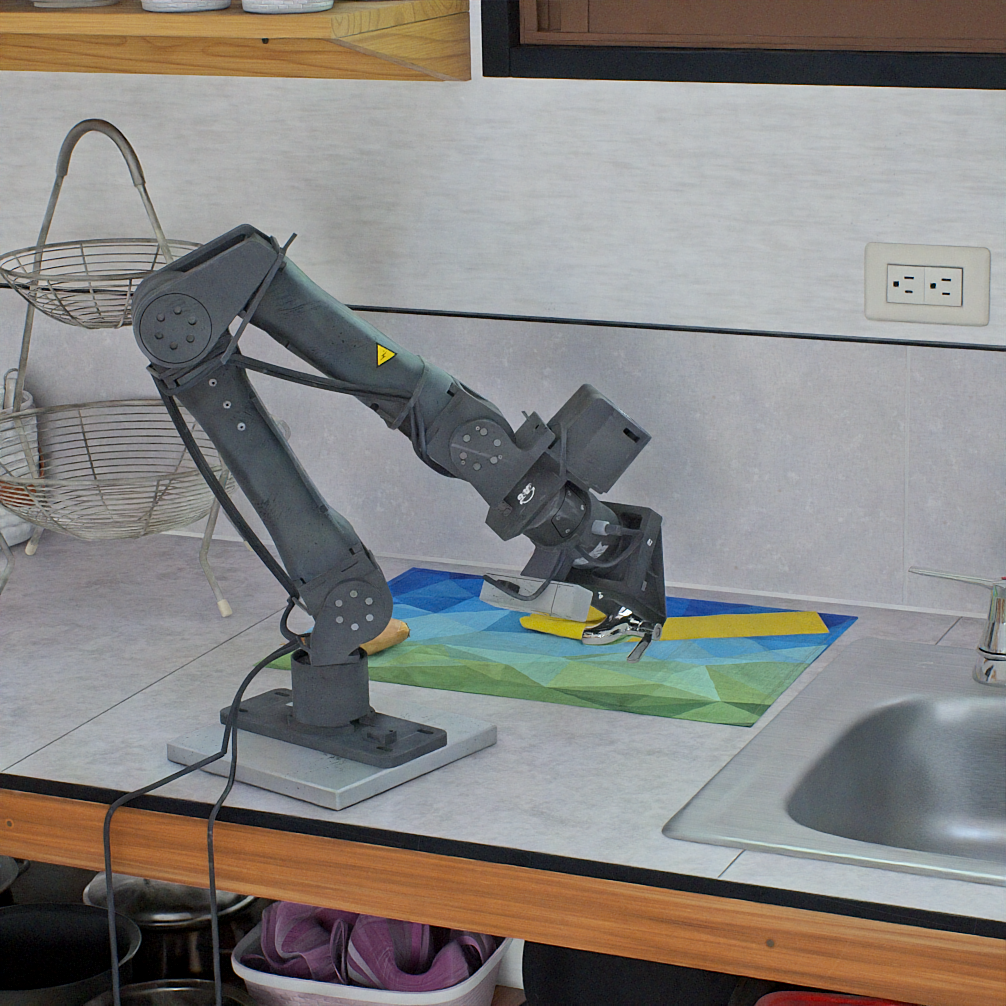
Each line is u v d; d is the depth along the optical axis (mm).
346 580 2121
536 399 2630
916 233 2447
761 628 2468
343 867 2046
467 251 2635
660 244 2551
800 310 2510
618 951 1965
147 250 2783
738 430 2551
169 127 2737
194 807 2089
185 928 2738
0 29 2457
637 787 2098
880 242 2461
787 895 1898
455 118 2606
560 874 1970
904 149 2433
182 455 2746
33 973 2770
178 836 2102
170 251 2510
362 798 2082
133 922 2713
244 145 2707
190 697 2329
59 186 2613
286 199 2702
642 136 2532
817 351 2500
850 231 2472
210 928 2754
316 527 2113
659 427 2583
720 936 1928
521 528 2135
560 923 1980
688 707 2272
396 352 2095
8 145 2821
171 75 2722
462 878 2005
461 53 2562
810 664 2376
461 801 2078
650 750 2177
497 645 2446
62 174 2602
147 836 2114
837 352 2492
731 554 2585
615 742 2197
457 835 2012
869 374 2485
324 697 2147
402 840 2018
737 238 2518
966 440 2462
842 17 2453
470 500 2686
